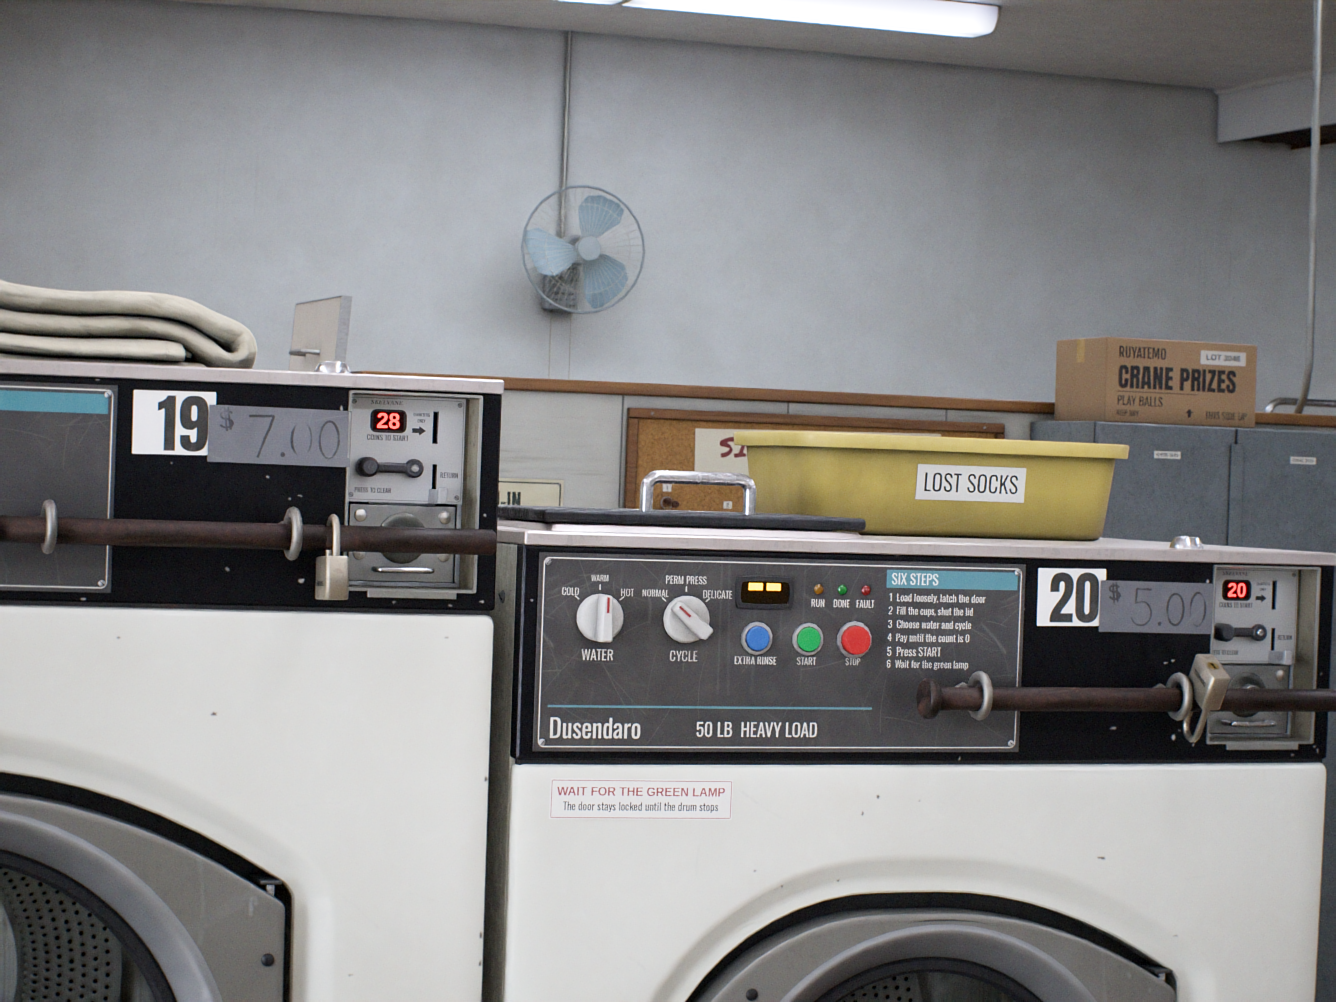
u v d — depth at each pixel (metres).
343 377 2.655
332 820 2.660
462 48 10.657
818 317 11.118
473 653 2.700
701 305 10.968
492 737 2.788
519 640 2.721
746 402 7.292
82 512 2.584
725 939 2.798
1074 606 2.897
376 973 2.675
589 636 2.729
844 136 11.139
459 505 2.727
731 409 7.279
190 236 10.352
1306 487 7.400
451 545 2.644
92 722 2.589
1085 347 7.383
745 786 2.787
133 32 10.272
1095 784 2.906
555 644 2.726
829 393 7.349
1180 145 11.600
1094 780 2.905
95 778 2.604
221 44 10.373
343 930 2.665
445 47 10.636
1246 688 2.919
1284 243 11.759
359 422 2.694
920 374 11.256
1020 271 11.384
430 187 10.628
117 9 10.252
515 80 10.723
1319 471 7.412
